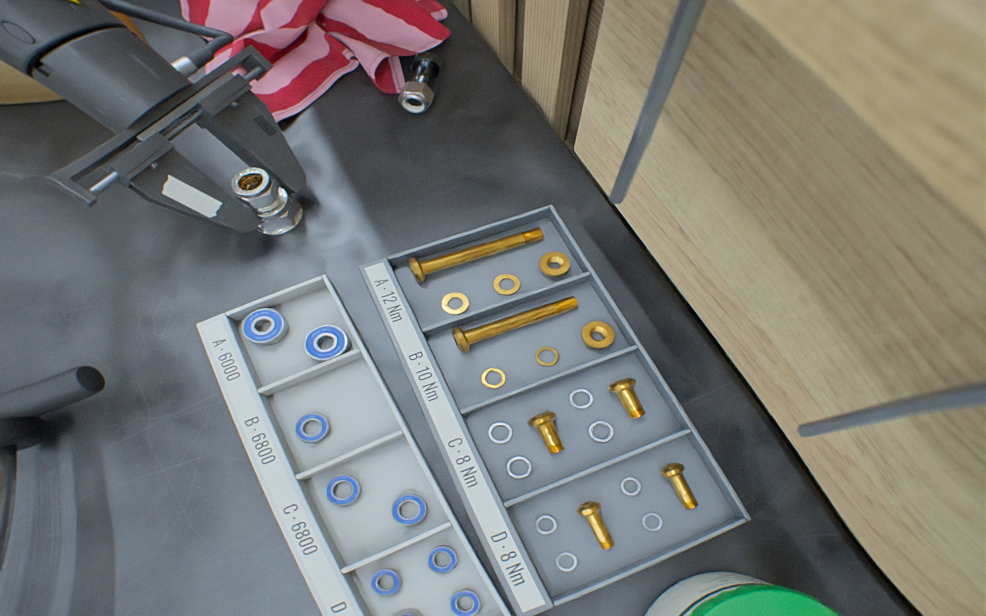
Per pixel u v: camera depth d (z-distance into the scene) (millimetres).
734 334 243
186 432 306
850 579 279
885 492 192
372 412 311
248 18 430
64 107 406
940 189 80
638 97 222
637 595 276
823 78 89
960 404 113
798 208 170
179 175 306
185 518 287
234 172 382
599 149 277
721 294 237
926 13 73
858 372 179
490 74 424
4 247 355
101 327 332
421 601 271
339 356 311
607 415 312
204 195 315
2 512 270
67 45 262
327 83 415
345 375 319
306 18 404
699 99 188
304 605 271
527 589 262
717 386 323
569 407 313
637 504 292
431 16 426
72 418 308
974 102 72
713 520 289
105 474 295
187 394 316
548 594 263
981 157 74
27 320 333
